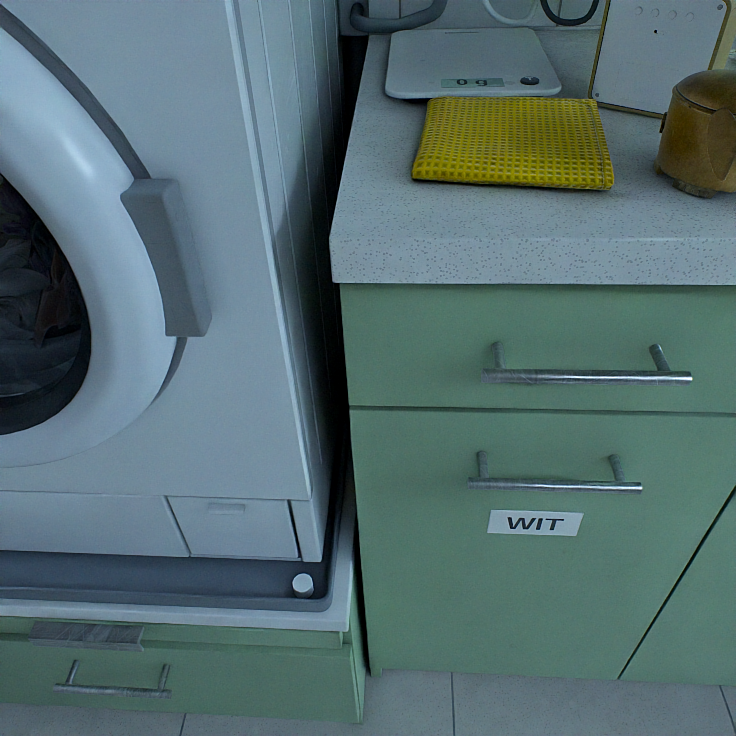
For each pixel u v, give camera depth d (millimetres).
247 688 877
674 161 453
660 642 862
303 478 631
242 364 527
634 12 524
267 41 430
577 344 508
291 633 744
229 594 740
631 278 432
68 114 364
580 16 772
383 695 1044
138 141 398
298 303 565
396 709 1027
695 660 894
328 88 747
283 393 548
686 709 1010
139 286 426
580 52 711
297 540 766
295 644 765
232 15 347
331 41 769
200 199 423
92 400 502
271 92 443
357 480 653
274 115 454
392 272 442
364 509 688
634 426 570
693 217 429
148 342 460
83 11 348
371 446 613
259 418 573
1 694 962
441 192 471
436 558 749
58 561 782
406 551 742
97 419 515
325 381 758
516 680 1054
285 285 505
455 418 578
